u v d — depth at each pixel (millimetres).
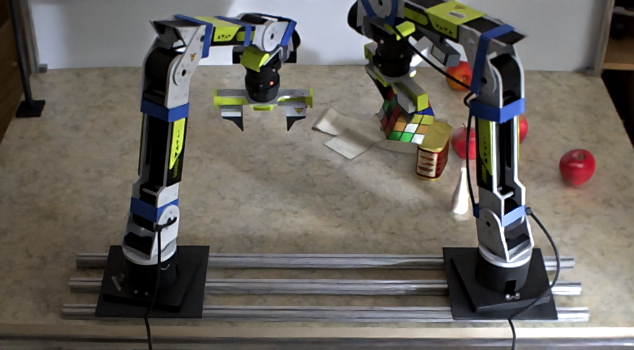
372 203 1943
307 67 2342
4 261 1822
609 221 1900
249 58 1736
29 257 1830
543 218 1907
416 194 1965
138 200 1634
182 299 1687
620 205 1939
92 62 2350
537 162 2049
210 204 1944
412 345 1730
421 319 1689
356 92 2255
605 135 2130
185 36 1497
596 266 1800
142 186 1642
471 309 1680
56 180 2012
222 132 2134
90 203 1952
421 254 1828
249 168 2033
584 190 1976
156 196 1609
